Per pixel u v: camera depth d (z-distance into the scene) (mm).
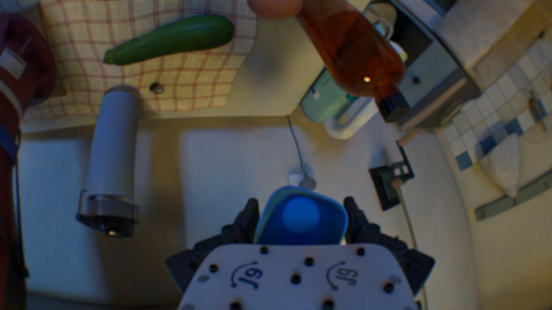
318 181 573
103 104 258
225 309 57
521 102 466
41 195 274
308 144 623
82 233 297
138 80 293
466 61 478
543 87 301
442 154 990
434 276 553
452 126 940
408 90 763
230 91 393
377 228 115
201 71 327
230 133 549
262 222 151
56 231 263
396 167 579
